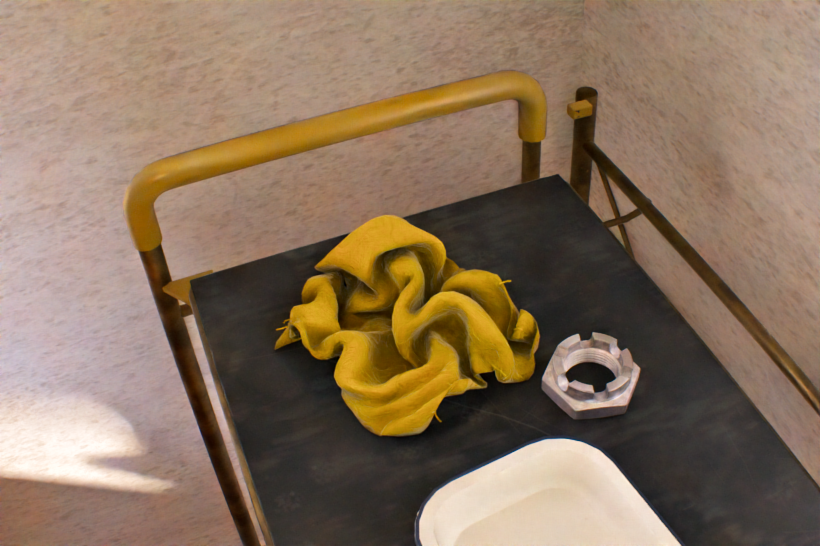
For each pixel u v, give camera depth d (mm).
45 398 759
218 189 700
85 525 884
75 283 698
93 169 643
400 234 497
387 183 764
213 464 681
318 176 731
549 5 712
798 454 622
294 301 525
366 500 422
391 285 502
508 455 411
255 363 491
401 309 473
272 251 760
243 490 947
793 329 591
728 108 589
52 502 844
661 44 640
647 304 507
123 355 765
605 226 562
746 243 617
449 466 434
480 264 540
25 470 802
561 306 510
